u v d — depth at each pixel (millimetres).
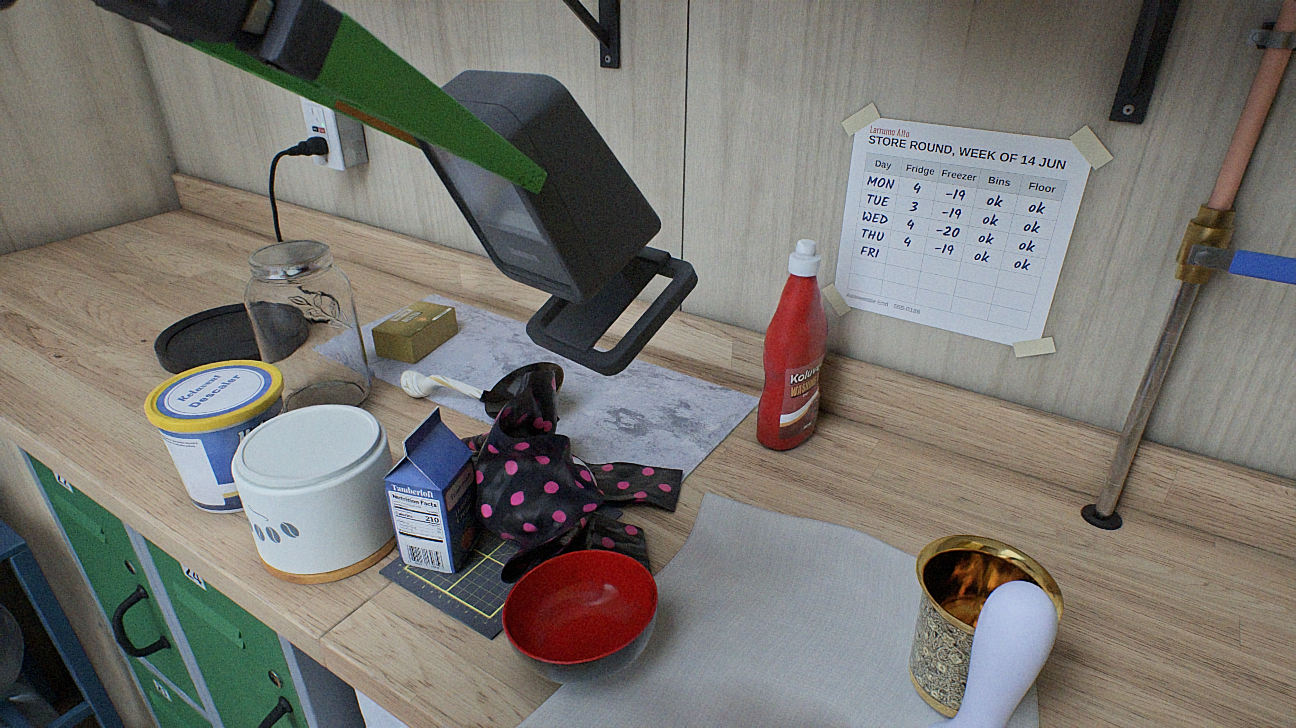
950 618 485
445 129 271
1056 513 730
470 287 1143
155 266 1267
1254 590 645
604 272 376
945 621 490
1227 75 579
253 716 901
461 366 970
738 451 817
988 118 681
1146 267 661
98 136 1386
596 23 826
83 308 1124
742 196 849
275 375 737
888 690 556
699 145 852
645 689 557
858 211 781
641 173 911
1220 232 584
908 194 746
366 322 1086
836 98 747
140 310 1119
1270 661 581
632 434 839
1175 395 691
